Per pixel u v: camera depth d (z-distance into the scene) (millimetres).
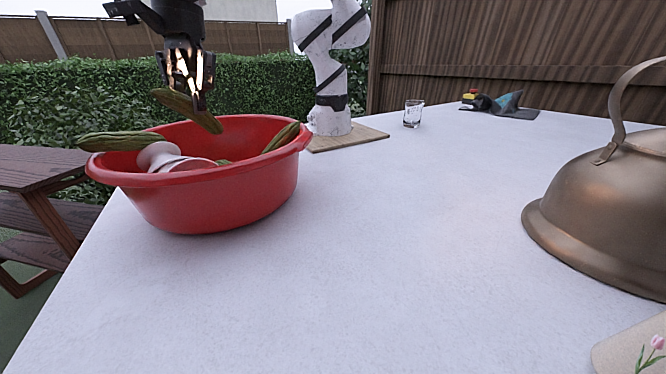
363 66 3420
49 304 301
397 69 2205
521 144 749
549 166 602
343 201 491
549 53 1289
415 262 340
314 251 367
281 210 470
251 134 641
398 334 253
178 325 271
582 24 1164
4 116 2783
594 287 295
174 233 418
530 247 358
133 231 428
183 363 236
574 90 1244
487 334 250
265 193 404
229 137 641
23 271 1465
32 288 1343
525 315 267
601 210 294
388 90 2421
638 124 892
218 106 3856
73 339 261
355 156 710
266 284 316
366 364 230
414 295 294
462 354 234
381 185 546
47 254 1158
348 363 231
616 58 1097
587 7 1136
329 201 493
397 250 362
